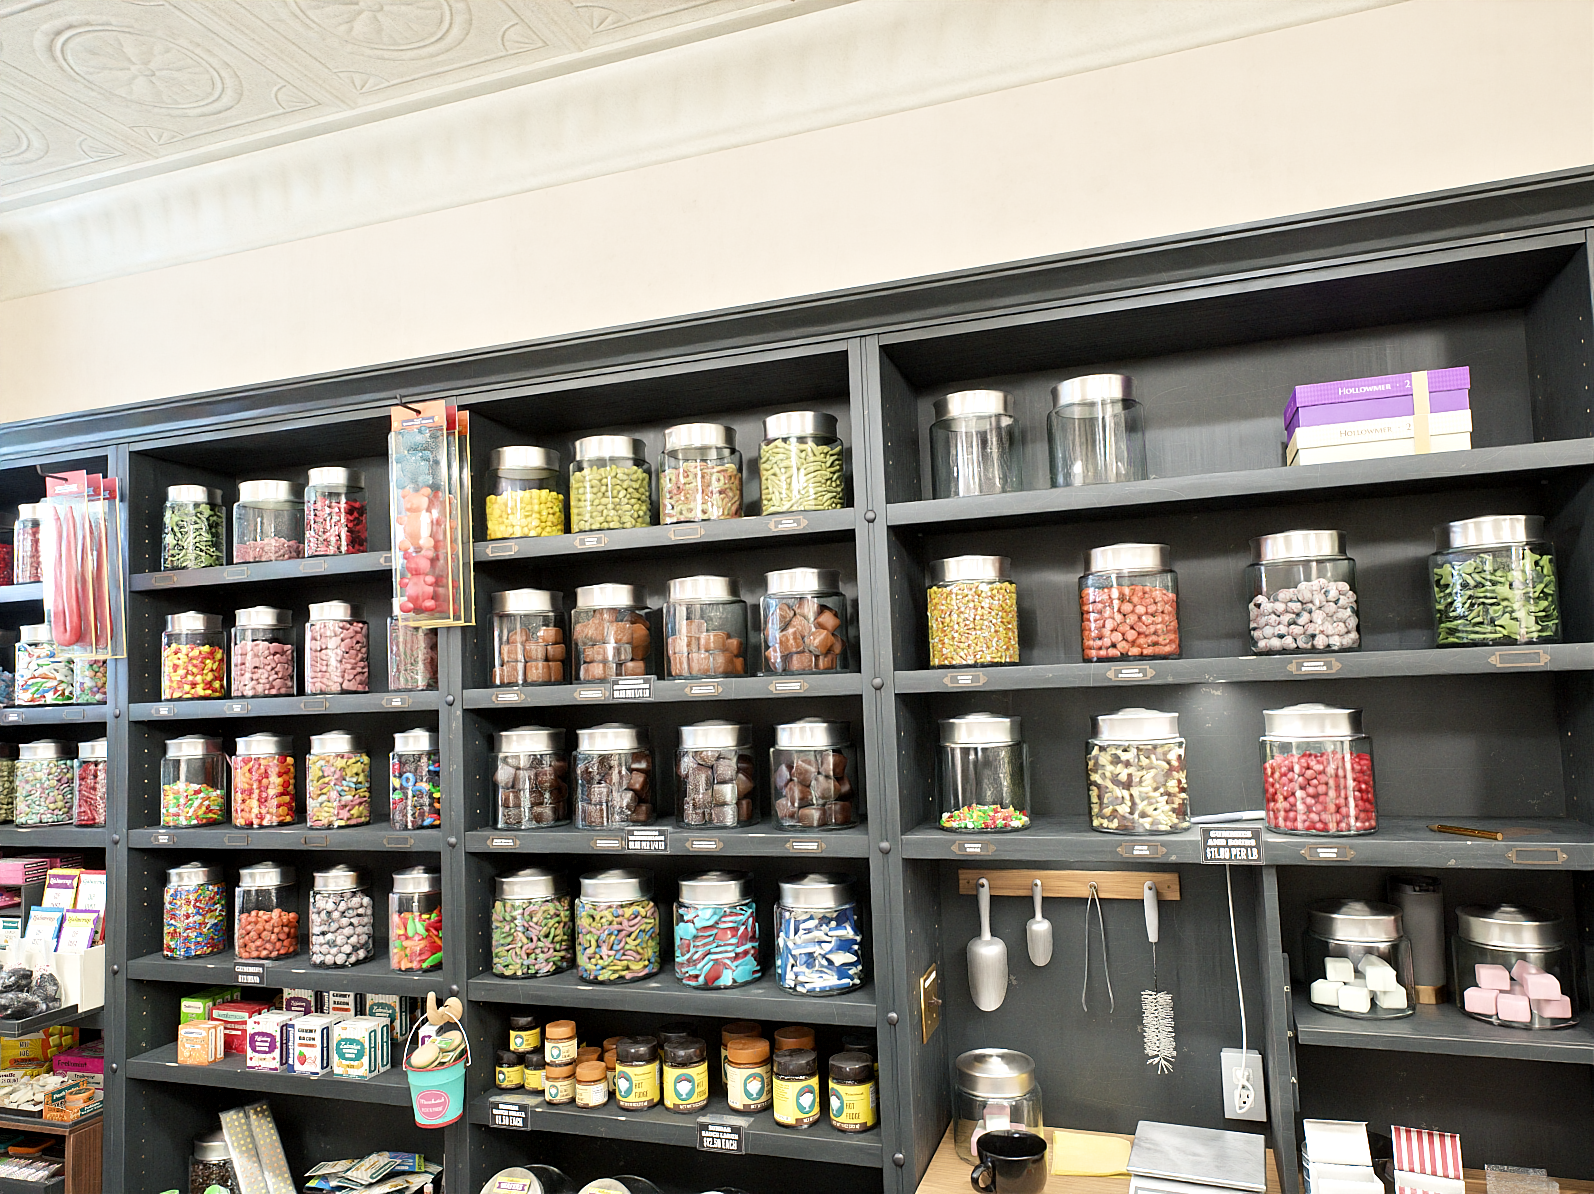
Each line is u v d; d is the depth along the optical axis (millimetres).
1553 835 1684
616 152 2544
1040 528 2193
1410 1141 1646
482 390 2269
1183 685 2089
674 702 2440
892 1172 1910
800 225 2409
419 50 2351
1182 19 2136
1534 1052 1628
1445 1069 1915
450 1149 2207
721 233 2471
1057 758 2159
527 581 2512
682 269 2499
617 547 2158
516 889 2225
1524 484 1907
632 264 2543
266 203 2856
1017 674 1887
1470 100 1989
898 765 1953
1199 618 2086
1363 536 2001
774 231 2428
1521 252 1674
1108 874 2099
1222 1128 2027
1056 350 2076
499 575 2409
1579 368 1696
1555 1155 1857
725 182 2475
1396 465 1712
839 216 2379
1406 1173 1631
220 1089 2740
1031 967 2155
